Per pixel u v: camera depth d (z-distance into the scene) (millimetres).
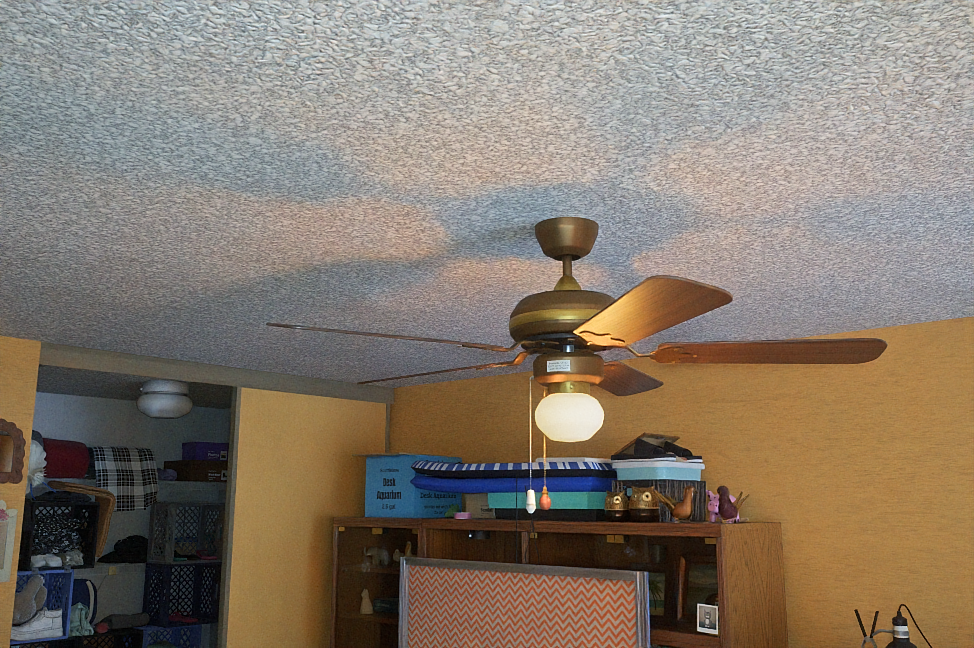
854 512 3086
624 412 3777
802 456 3237
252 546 4040
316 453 4371
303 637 4178
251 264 2327
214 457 5504
